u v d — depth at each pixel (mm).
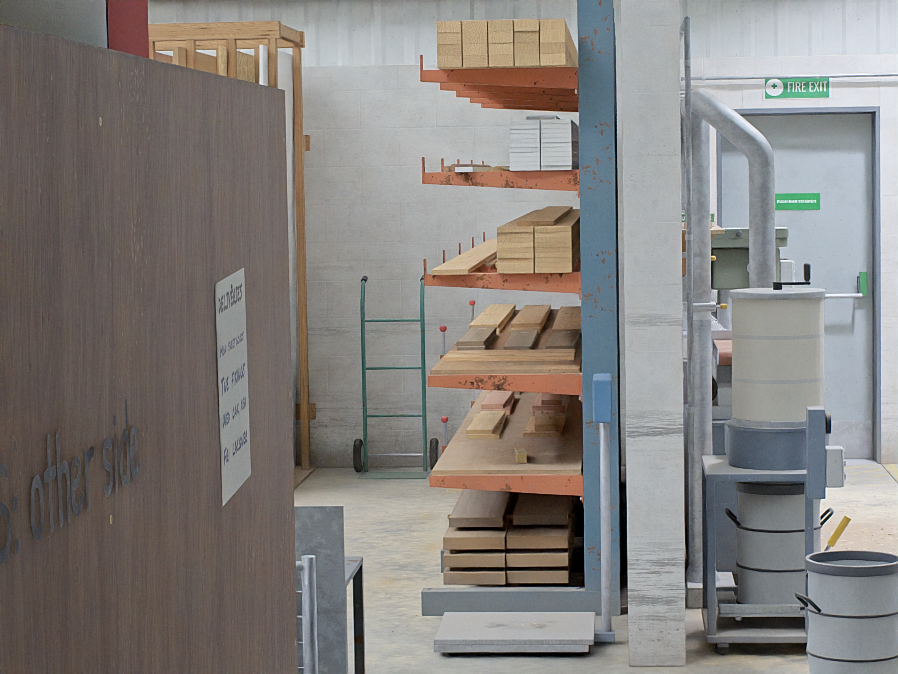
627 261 7810
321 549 5137
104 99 1716
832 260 13257
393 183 13265
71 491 1597
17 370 1462
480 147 13209
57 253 1568
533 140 8699
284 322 2614
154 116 1900
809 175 13229
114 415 1734
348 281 13330
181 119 2016
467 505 9464
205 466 2112
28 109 1496
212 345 2155
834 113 13161
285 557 2600
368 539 10774
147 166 1869
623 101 7769
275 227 2554
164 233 1936
